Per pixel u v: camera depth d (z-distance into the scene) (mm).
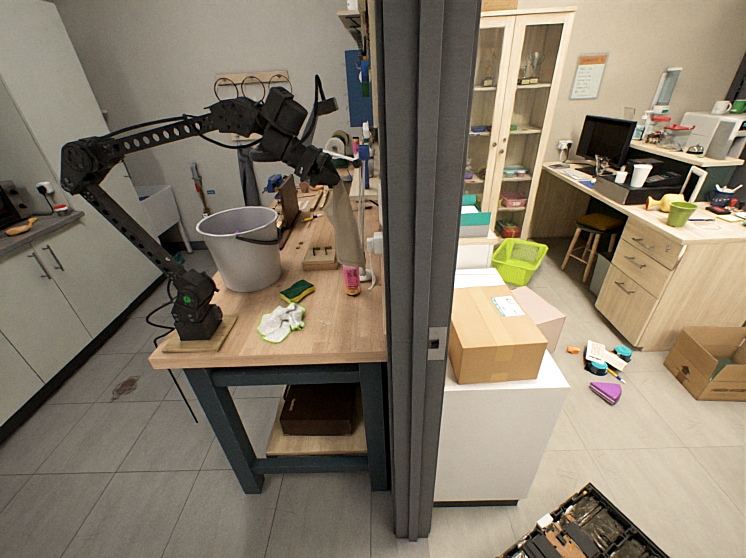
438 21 428
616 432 1591
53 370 1921
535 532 1156
